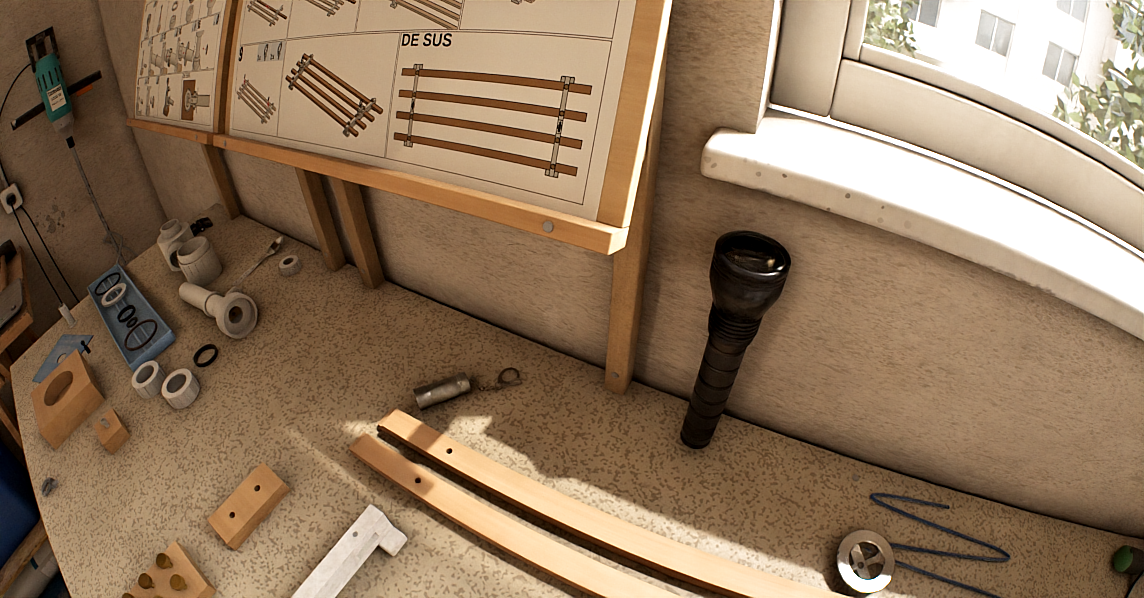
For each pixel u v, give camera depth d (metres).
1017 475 0.323
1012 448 0.315
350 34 0.298
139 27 0.710
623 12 0.213
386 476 0.410
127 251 1.202
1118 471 0.235
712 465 0.432
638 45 0.215
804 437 0.454
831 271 0.342
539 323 0.560
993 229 0.225
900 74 0.301
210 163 0.740
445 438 0.440
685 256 0.406
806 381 0.413
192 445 0.429
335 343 0.565
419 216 0.557
